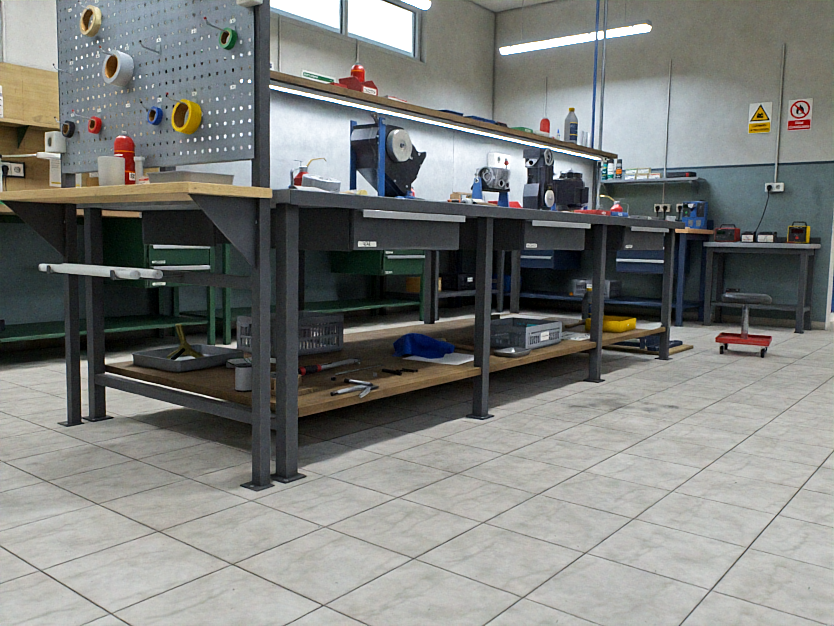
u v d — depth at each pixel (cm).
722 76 721.3
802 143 682.1
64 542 184.3
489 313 318.5
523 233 331.8
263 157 218.3
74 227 291.8
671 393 381.4
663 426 312.3
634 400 362.8
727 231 705.1
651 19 760.2
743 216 717.6
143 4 247.6
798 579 171.5
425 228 275.4
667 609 156.3
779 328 689.6
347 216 246.4
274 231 269.1
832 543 192.6
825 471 254.1
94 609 151.8
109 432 286.6
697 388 395.9
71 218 290.6
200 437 282.0
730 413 338.7
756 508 217.2
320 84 290.6
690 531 198.9
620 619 151.8
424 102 781.5
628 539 192.7
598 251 402.9
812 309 685.7
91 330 301.4
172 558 176.3
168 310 560.7
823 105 669.7
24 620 147.0
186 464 248.6
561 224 350.8
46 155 457.9
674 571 174.4
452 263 825.3
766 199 703.9
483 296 315.2
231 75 222.0
